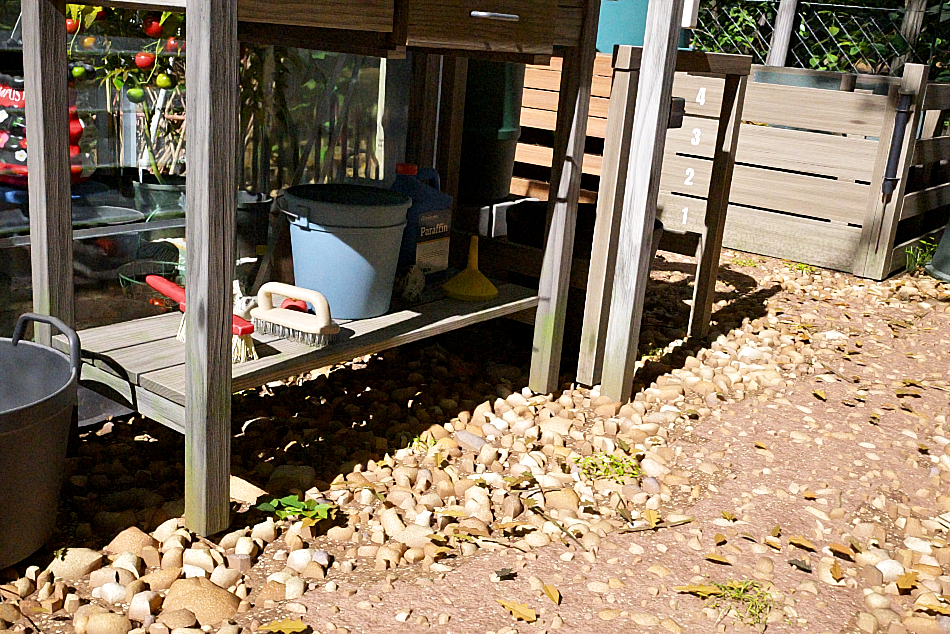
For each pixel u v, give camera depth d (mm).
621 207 2043
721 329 2730
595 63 3932
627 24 2095
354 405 1924
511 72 2544
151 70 2398
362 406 1963
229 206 1280
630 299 2007
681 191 3838
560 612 1289
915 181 3745
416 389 2037
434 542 1445
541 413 1969
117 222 2363
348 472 1652
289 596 1275
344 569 1362
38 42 1417
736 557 1458
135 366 1438
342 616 1238
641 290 2024
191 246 1285
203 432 1339
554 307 1995
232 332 1334
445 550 1398
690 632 1270
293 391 1970
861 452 1907
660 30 1869
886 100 3334
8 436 1187
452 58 2193
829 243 3531
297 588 1283
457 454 1762
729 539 1521
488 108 2527
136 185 2650
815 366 2419
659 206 3905
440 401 1969
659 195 3897
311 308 1751
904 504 1715
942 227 4034
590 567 1397
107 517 1422
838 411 2119
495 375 2160
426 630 1226
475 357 2226
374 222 1691
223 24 1207
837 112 3437
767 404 2125
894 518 1667
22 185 2472
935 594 1411
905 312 3029
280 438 1783
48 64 1435
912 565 1521
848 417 2087
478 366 2242
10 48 2615
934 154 3607
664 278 3204
